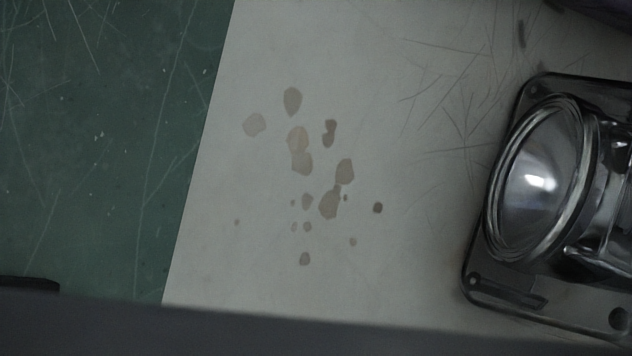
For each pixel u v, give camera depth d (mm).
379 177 543
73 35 451
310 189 523
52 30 446
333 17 519
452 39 557
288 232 519
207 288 500
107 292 472
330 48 520
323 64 519
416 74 547
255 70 500
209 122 491
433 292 569
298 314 527
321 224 528
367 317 549
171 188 482
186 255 493
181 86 479
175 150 481
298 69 512
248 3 495
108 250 470
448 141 563
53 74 449
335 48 521
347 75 526
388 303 554
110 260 471
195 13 479
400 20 539
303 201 522
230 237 503
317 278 531
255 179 507
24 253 451
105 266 470
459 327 581
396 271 555
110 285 472
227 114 495
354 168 534
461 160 569
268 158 509
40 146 449
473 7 561
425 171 557
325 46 518
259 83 502
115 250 472
